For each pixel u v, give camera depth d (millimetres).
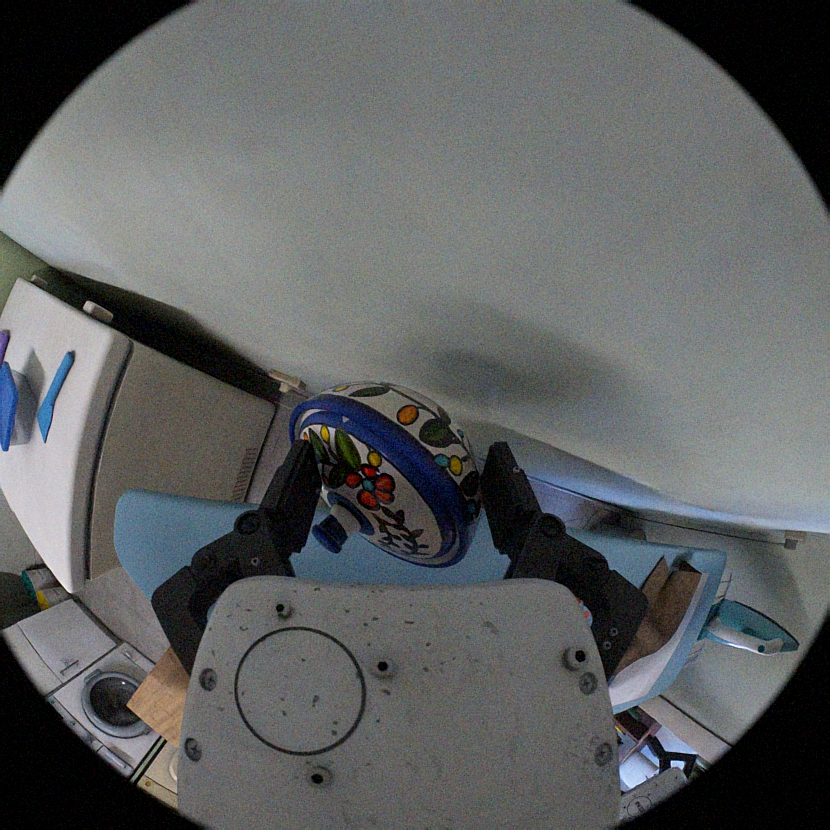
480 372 239
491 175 66
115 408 295
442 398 380
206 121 51
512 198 72
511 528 88
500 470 100
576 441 327
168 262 200
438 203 86
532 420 317
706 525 661
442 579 224
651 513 912
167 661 154
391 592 55
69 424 216
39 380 206
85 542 236
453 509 95
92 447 253
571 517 1164
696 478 244
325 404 106
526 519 83
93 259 226
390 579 219
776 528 248
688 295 66
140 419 364
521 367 197
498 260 105
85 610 664
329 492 126
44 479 189
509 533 90
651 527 968
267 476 1039
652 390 138
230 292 246
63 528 187
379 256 131
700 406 120
